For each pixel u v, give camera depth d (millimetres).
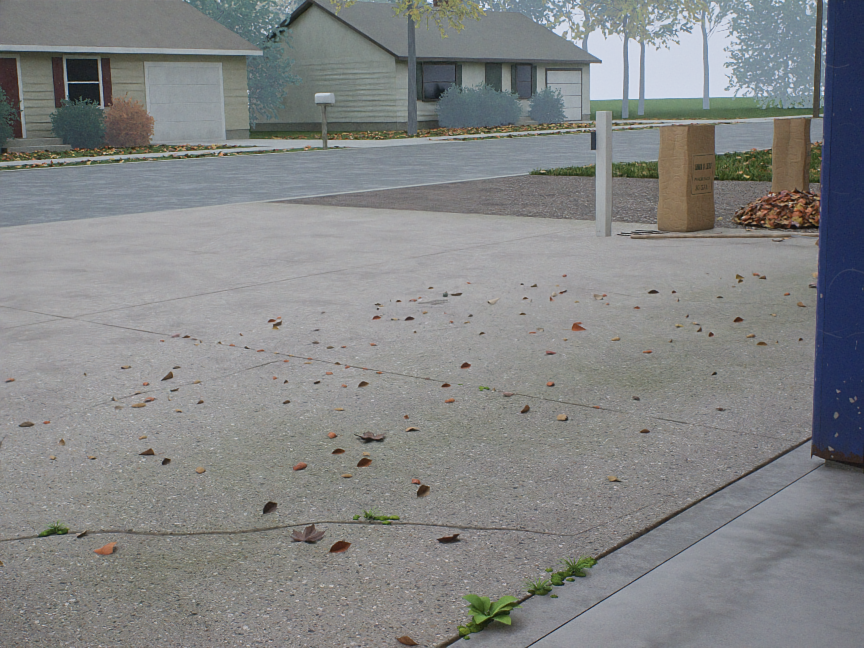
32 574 2762
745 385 4403
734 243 8574
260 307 6312
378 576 2708
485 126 44598
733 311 5902
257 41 41443
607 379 4542
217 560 2823
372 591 2625
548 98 47880
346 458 3608
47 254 8794
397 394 4380
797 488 3247
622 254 8110
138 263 8181
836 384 3355
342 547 2885
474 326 5657
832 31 3214
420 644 2358
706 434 3780
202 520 3097
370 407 4203
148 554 2870
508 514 3093
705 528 2963
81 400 4392
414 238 9310
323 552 2859
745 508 3099
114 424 4051
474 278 7169
